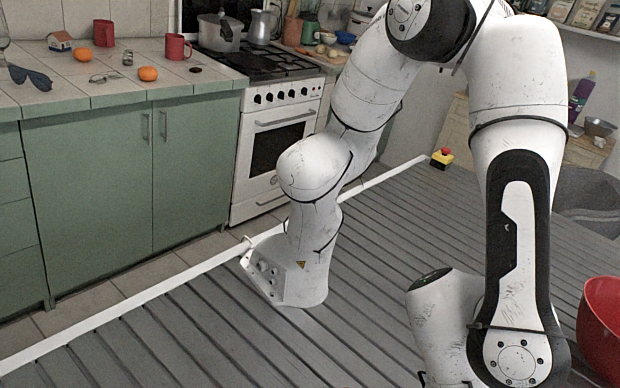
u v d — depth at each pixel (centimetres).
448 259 118.7
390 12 51.6
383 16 60.9
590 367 95.1
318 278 90.2
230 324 85.2
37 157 134.7
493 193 44.3
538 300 41.5
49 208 146.3
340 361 82.3
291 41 246.6
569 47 247.7
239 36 210.4
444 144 277.5
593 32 218.9
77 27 178.0
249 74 189.6
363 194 141.0
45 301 165.8
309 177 69.3
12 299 152.2
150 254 204.7
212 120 184.6
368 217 129.9
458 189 158.4
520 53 45.7
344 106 68.0
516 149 44.6
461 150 272.2
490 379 43.2
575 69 249.1
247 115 197.4
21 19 162.1
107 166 156.0
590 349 89.8
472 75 50.4
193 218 206.1
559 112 45.9
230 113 190.8
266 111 206.4
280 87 205.8
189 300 87.5
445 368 53.1
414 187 152.4
